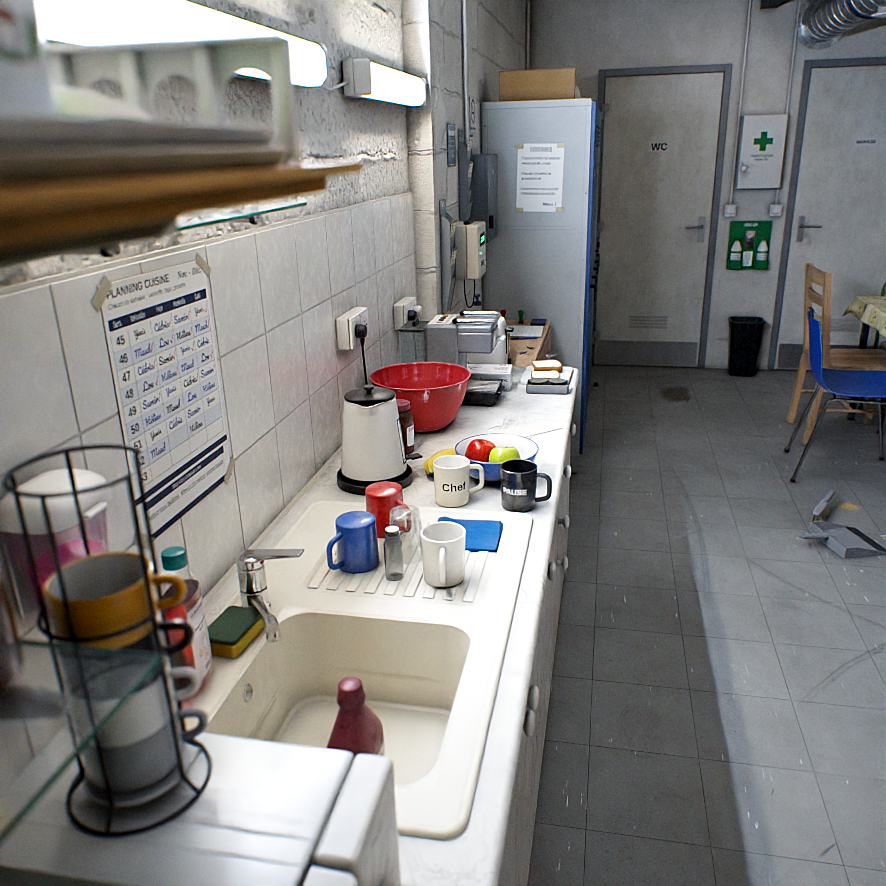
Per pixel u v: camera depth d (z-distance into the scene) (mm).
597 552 3302
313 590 1427
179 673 640
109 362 1098
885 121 5148
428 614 1333
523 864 1518
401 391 2083
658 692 2453
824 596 2941
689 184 5512
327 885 574
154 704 620
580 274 3727
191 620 1114
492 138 3593
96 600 568
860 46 5032
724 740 2249
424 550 1407
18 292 923
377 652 1352
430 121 2634
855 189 5319
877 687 2448
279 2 1620
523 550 1527
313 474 1901
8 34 286
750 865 1860
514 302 3835
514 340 3409
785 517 3563
